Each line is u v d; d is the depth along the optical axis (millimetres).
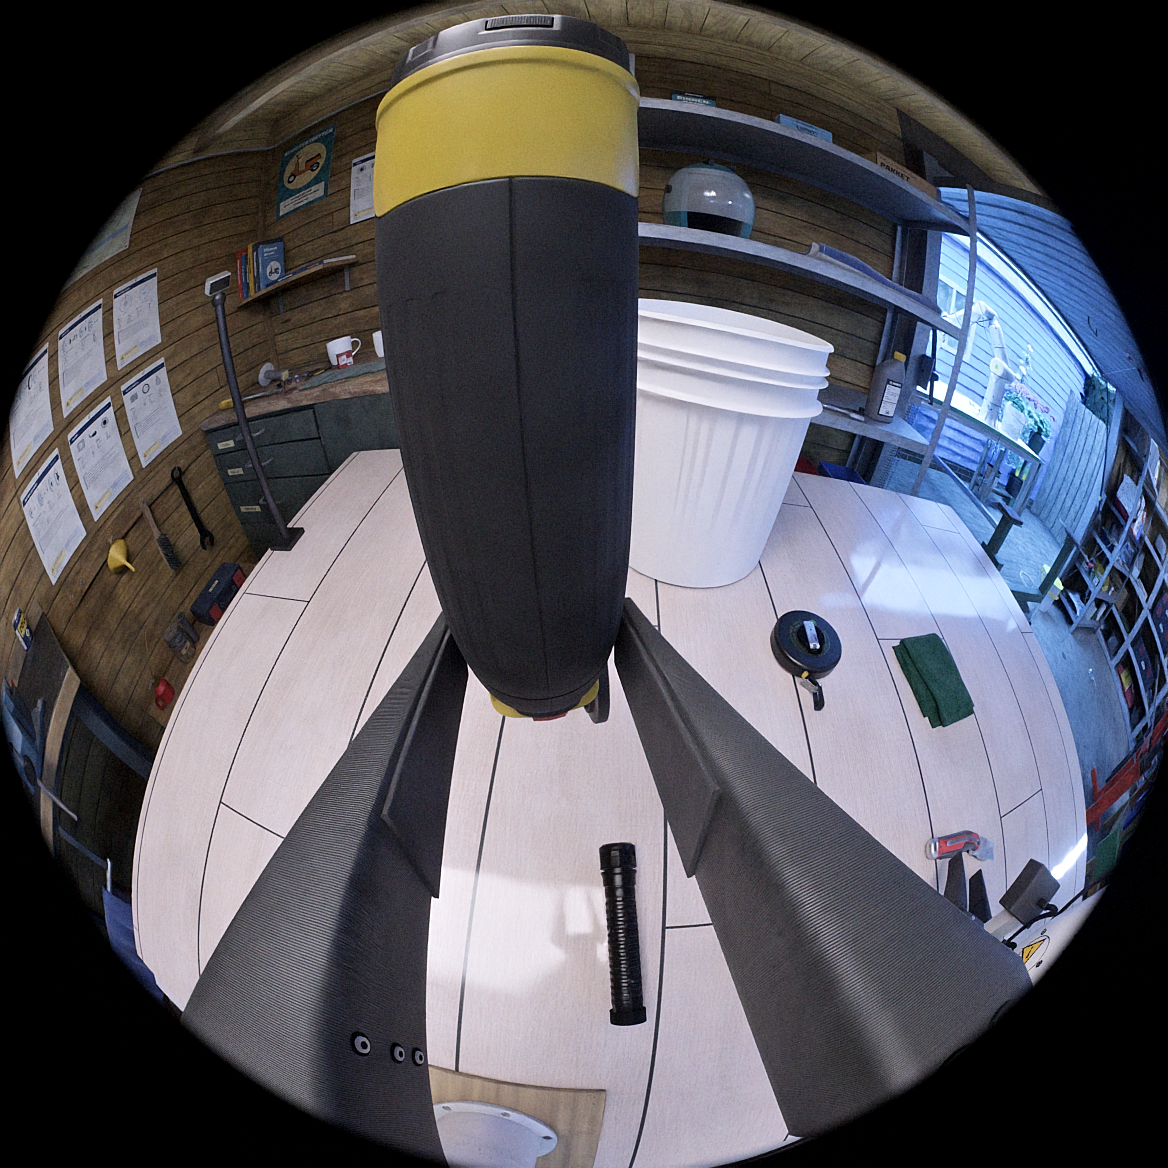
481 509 53
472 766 391
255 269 765
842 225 762
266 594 547
